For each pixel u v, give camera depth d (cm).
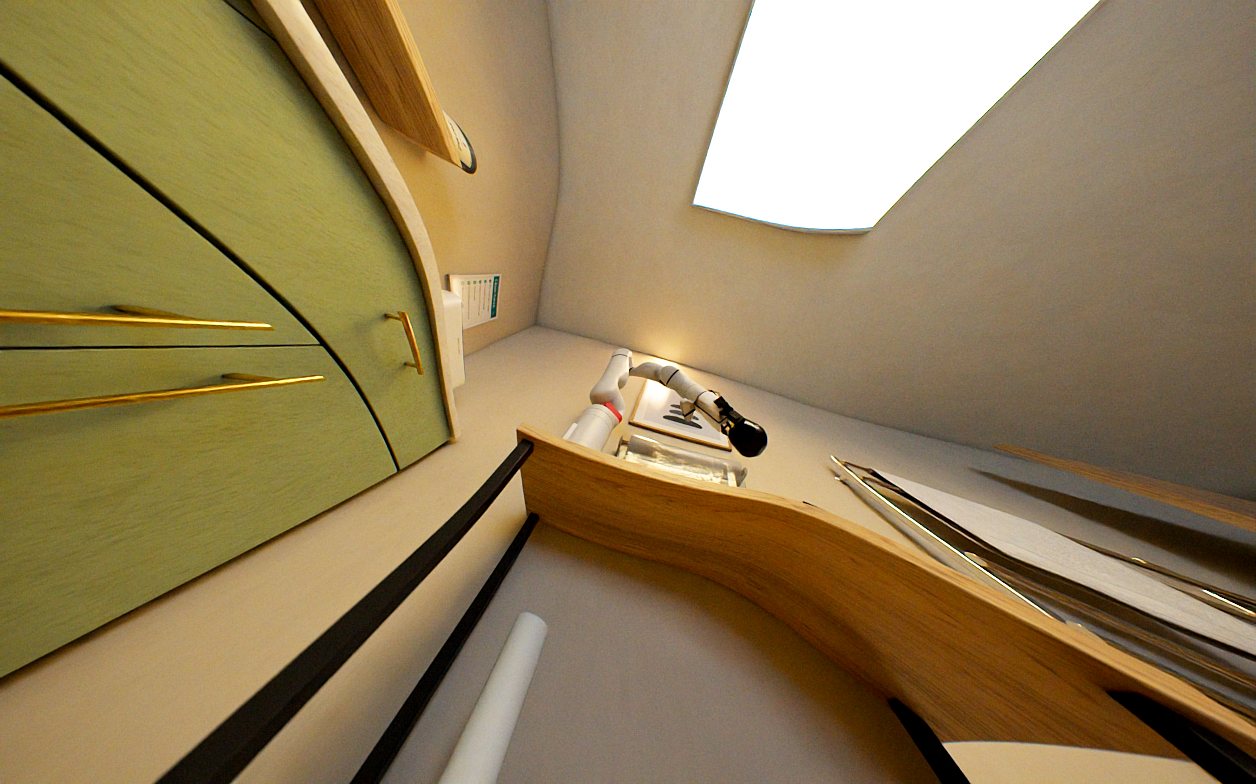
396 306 49.8
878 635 46.1
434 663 38.1
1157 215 142.2
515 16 128.5
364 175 45.2
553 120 151.8
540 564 51.0
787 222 145.9
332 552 51.2
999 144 135.3
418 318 53.9
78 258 36.0
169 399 40.1
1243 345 156.5
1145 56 130.1
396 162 89.2
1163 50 129.9
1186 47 129.8
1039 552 89.3
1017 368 165.3
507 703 30.6
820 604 47.6
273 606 47.3
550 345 184.8
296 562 50.8
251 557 52.2
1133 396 166.6
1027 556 85.6
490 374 127.2
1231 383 161.9
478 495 31.3
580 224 180.0
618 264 189.0
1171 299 151.4
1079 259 147.0
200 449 42.7
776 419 155.4
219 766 19.9
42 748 42.9
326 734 39.6
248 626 46.3
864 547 39.5
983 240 145.1
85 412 38.4
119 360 38.0
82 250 36.0
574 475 47.0
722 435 122.6
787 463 110.5
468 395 104.6
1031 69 127.3
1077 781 58.7
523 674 31.7
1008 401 172.8
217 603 48.5
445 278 106.8
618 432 110.8
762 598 52.2
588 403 126.4
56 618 44.5
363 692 40.8
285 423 45.4
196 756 20.3
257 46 40.8
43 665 47.1
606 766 38.6
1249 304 151.4
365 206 45.2
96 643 47.7
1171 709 37.9
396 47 79.3
